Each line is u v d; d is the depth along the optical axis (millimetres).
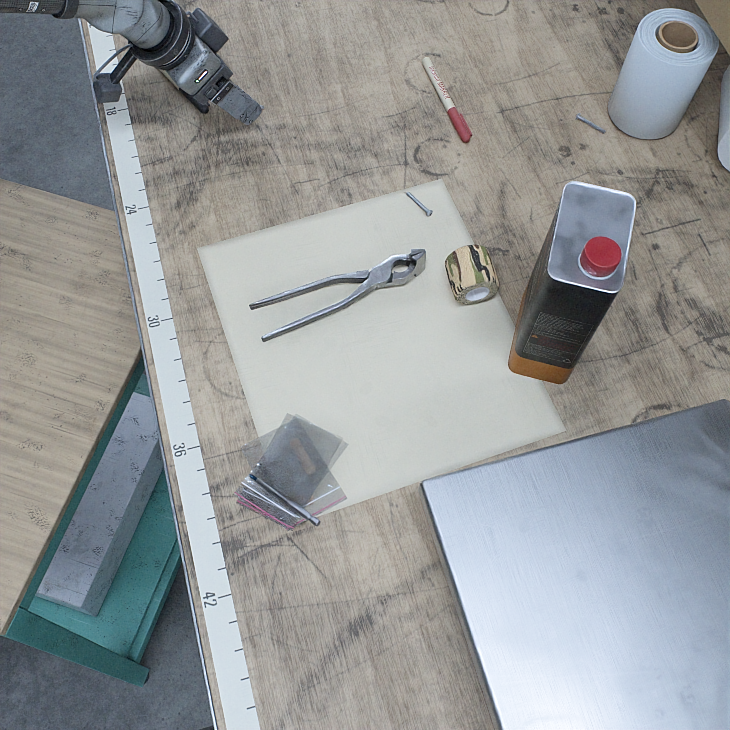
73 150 2129
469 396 874
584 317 754
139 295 919
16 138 2142
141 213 965
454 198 982
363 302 920
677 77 927
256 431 853
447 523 736
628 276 941
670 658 691
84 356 1065
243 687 748
